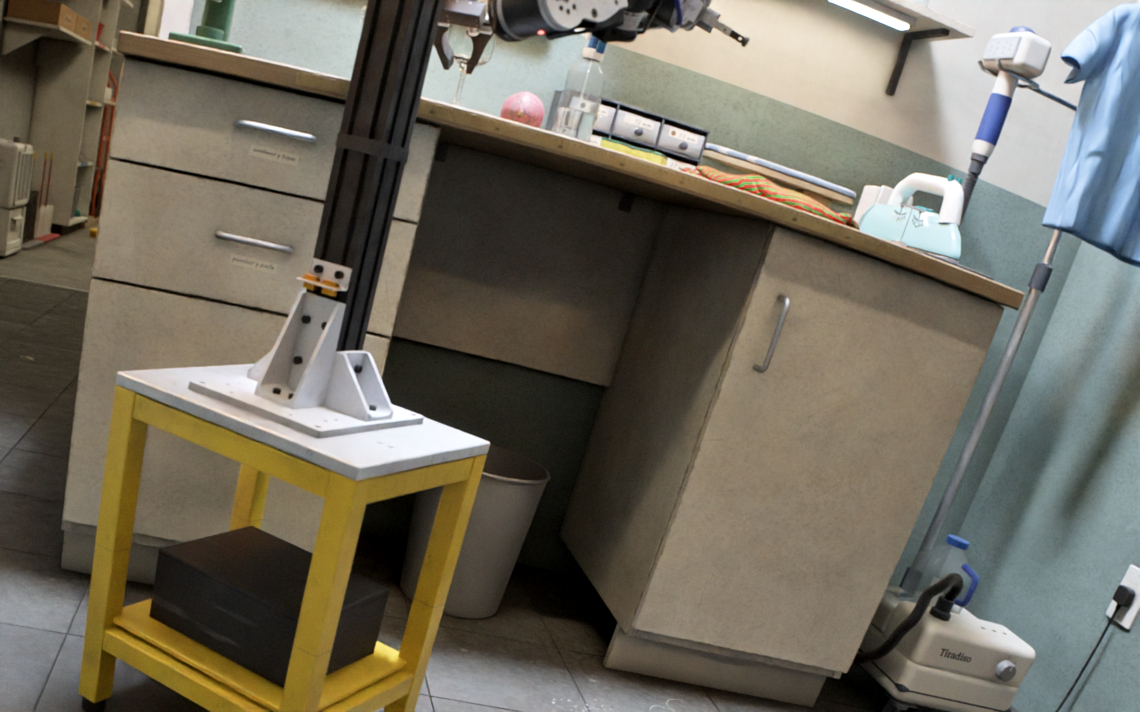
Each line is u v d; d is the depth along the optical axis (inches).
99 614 53.75
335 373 48.36
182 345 63.07
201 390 47.76
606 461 85.35
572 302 83.36
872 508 71.34
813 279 63.18
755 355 65.51
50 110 226.97
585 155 57.83
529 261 81.53
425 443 48.93
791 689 81.16
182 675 51.81
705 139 73.28
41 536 76.52
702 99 76.87
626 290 83.08
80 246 231.29
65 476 89.27
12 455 91.21
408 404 88.05
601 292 83.06
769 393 66.82
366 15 41.98
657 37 74.41
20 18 186.44
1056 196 67.15
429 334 84.01
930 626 77.05
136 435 49.51
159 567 53.65
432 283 81.98
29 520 78.74
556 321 84.07
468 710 67.42
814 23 74.07
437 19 42.54
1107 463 78.83
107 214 58.88
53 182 235.15
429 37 42.73
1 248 190.39
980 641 77.60
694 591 73.74
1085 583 80.03
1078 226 66.80
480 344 84.67
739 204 59.58
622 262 81.93
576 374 86.37
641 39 74.45
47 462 91.53
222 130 57.04
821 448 68.92
